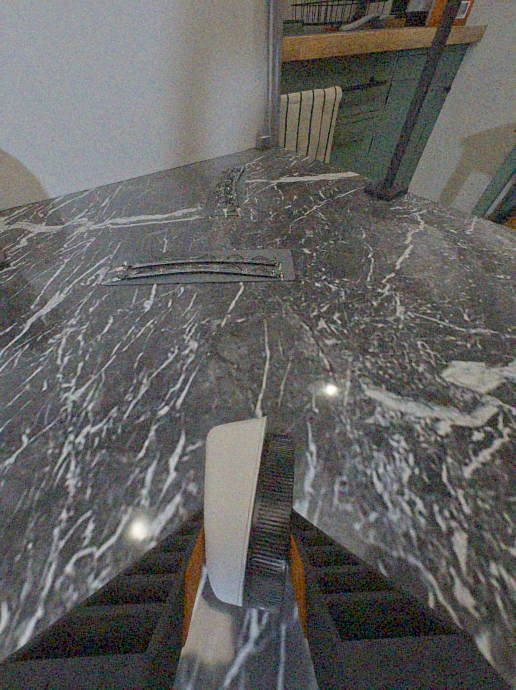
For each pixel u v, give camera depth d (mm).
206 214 443
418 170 1334
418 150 1248
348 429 203
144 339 268
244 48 534
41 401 225
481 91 1025
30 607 144
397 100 976
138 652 63
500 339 256
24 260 368
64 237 407
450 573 149
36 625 140
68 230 422
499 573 148
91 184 529
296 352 252
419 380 229
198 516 120
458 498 172
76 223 437
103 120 478
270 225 415
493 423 203
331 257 354
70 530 166
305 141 793
